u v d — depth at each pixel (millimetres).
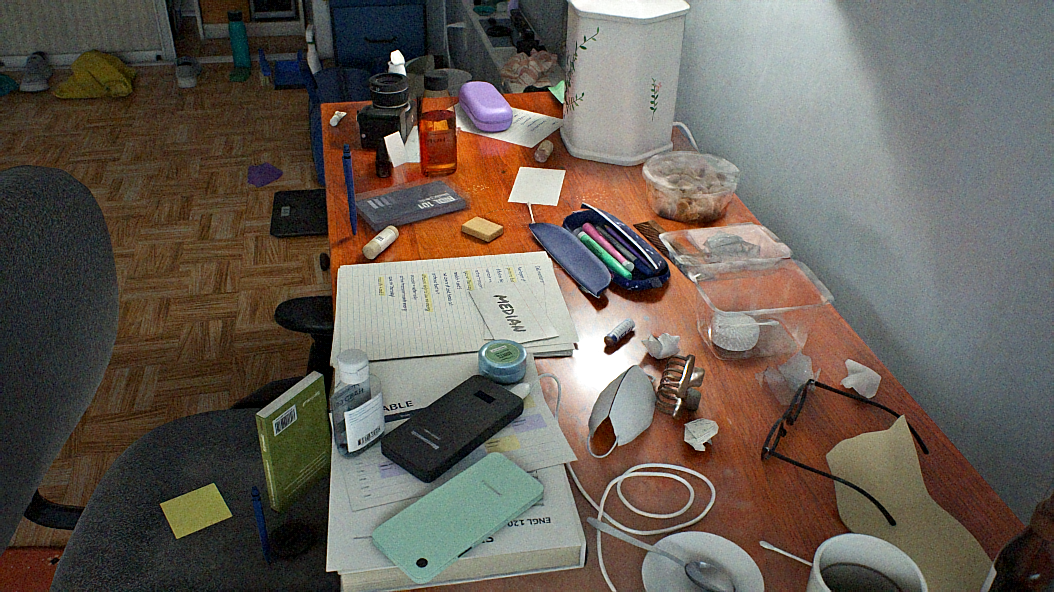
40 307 1133
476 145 1567
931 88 1093
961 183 1056
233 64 4030
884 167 1201
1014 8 951
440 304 1148
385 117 1510
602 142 1507
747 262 1246
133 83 3809
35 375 1134
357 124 1630
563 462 877
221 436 1404
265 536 1162
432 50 4197
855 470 892
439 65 4086
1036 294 958
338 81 3185
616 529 821
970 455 1087
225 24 4279
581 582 800
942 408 1130
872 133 1221
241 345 2317
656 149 1536
